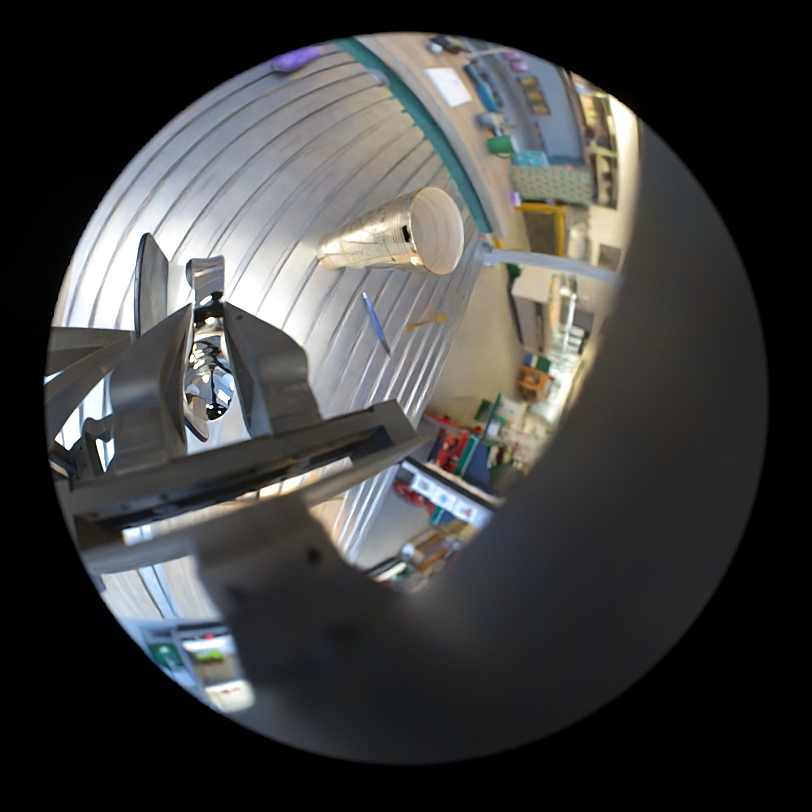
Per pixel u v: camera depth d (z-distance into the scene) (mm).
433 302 469
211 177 84
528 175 489
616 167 828
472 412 3746
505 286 3215
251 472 54
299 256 225
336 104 110
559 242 1330
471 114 261
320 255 241
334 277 278
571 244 3382
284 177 150
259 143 94
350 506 487
